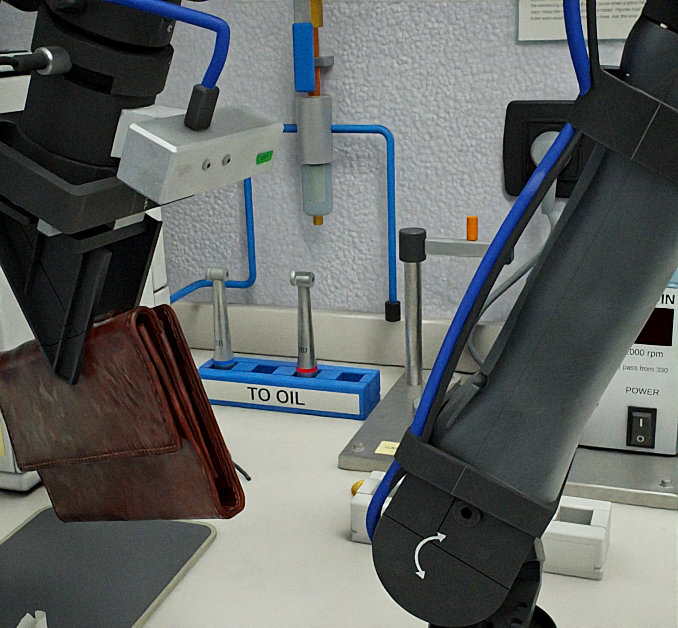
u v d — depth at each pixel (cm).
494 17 88.9
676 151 34.7
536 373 39.3
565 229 38.0
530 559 46.7
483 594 42.8
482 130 92.1
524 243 93.8
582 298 37.8
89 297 46.7
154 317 45.2
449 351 39.5
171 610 60.4
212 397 91.5
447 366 39.5
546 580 62.3
